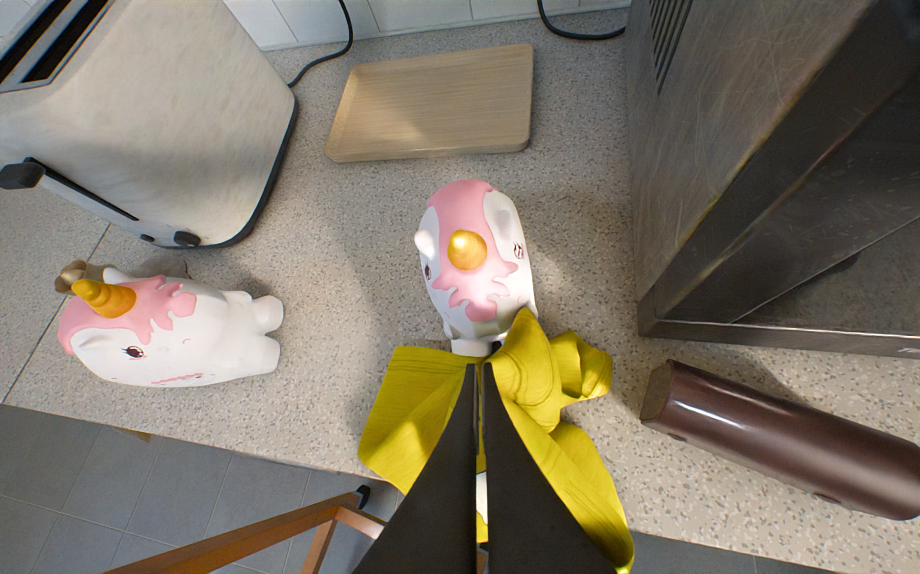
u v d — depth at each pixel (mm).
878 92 81
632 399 274
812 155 101
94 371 276
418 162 417
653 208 254
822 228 123
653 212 254
